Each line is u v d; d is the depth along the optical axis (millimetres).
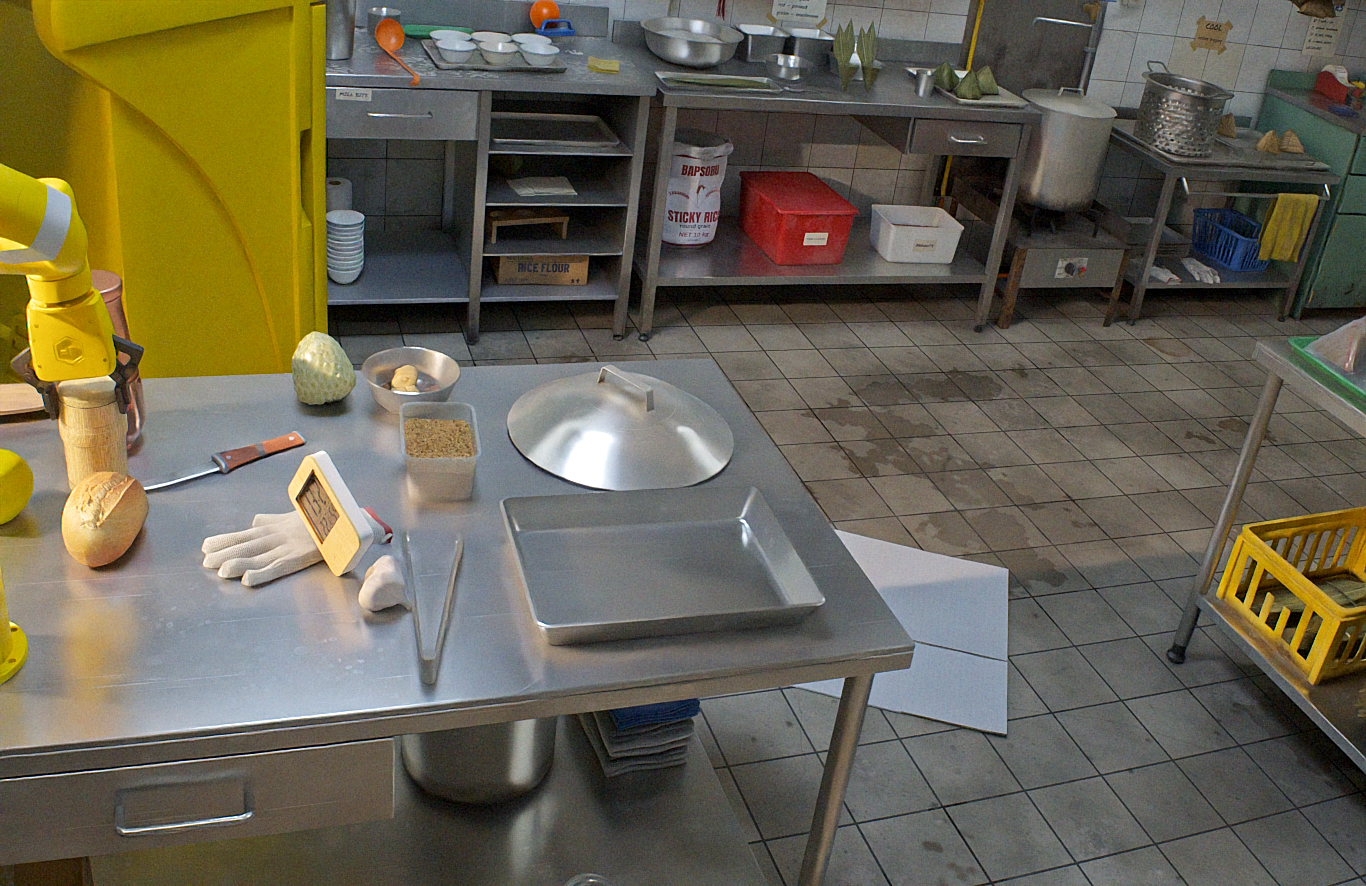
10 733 1268
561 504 1739
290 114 2811
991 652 3000
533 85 3717
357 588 1569
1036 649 3050
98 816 1327
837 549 1795
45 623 1423
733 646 1573
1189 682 3010
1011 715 2821
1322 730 2906
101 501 1520
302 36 2746
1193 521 3698
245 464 1774
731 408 2123
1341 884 2471
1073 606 3231
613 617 1590
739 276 4277
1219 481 3943
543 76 3763
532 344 4124
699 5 4418
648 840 2099
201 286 2770
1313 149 5196
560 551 1698
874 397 4126
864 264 4540
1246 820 2609
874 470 3709
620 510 1768
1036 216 4852
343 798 1428
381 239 4301
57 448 1740
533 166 4230
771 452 2012
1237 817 2614
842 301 4800
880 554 3313
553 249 4046
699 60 4120
